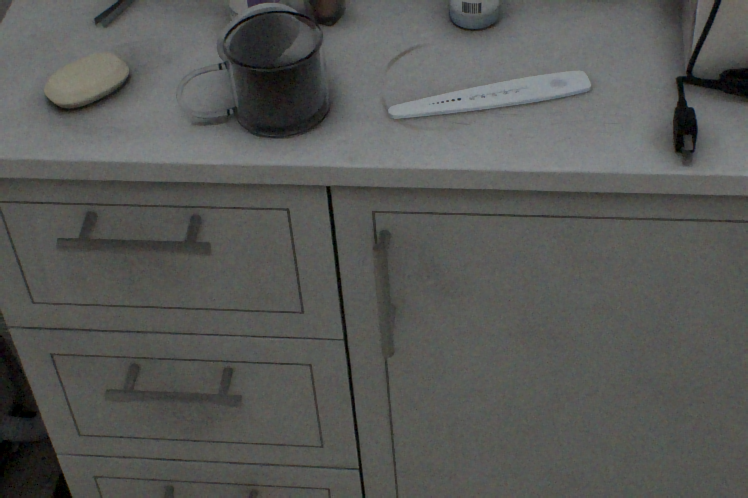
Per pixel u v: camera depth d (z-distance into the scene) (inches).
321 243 46.09
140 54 48.01
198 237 46.55
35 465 75.28
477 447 53.30
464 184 42.82
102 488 58.31
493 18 47.62
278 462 55.50
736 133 42.70
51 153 44.21
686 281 45.47
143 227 46.50
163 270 47.95
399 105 44.57
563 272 45.81
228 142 44.03
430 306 47.75
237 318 49.36
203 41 48.35
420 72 46.14
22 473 74.93
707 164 41.70
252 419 53.61
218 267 47.52
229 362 51.22
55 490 73.80
